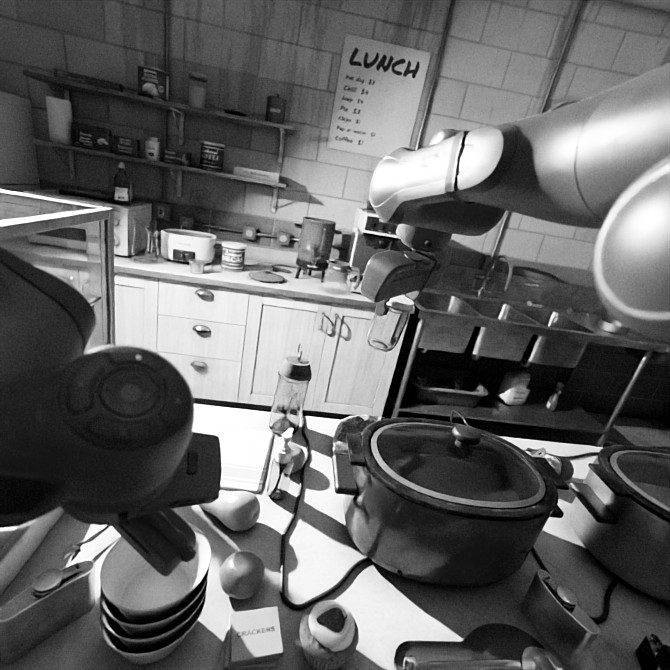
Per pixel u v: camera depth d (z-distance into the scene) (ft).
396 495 1.949
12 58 7.368
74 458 0.708
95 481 0.775
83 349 1.034
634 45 7.919
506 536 1.959
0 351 0.806
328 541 2.309
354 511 2.186
